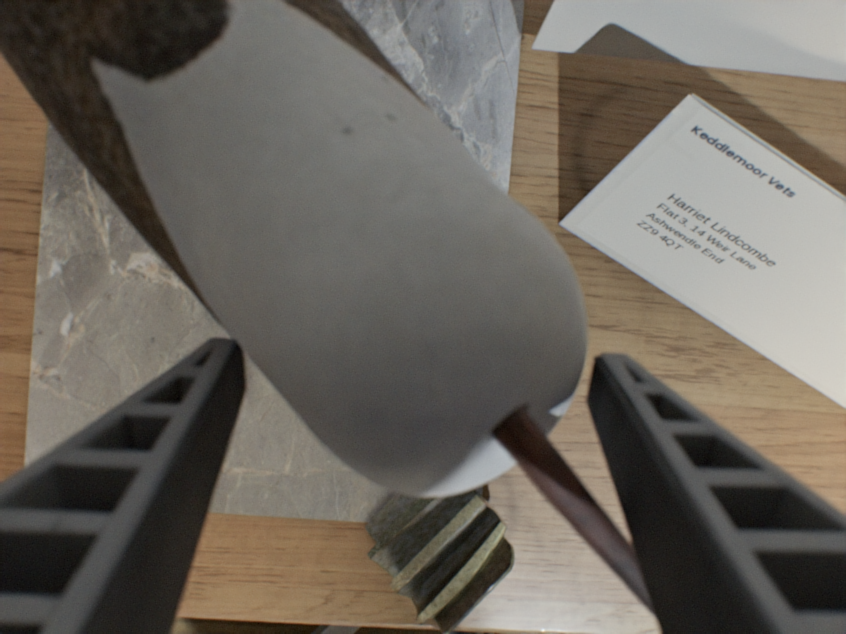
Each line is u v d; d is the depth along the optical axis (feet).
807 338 1.160
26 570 0.214
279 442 1.190
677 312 1.240
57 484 0.242
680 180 1.011
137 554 0.206
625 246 1.183
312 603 1.209
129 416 0.273
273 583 1.203
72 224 1.154
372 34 1.180
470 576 1.088
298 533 1.203
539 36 1.117
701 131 0.927
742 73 1.236
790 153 1.247
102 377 1.165
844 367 1.176
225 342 0.341
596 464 1.238
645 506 0.274
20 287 1.157
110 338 1.164
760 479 0.253
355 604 1.214
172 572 0.241
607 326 1.232
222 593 1.197
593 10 1.034
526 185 1.214
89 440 0.255
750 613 0.194
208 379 0.303
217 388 0.300
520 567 1.234
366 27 1.179
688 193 1.024
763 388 1.256
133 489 0.227
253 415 1.185
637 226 1.130
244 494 1.188
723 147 0.931
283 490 1.193
